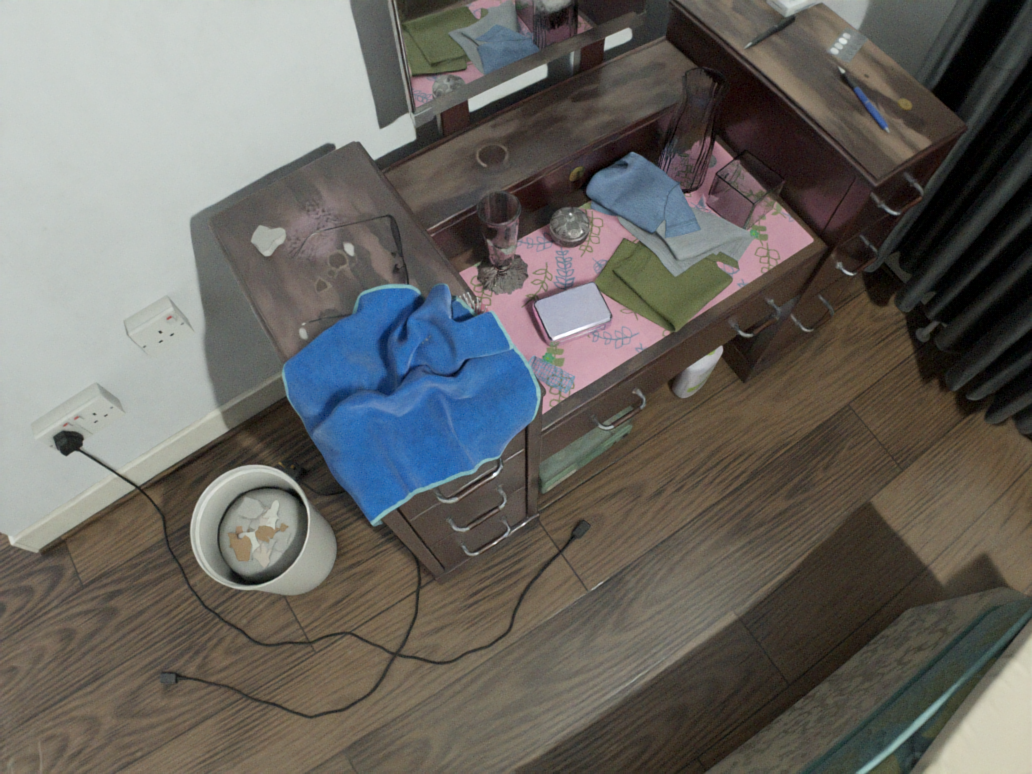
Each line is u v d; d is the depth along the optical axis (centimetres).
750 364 147.9
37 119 71.0
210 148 90.8
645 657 132.6
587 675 131.5
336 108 98.6
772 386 154.0
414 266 84.9
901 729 81.9
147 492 145.9
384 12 89.2
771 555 139.8
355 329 79.0
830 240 105.1
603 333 100.3
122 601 136.7
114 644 133.2
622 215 106.0
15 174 74.6
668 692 129.9
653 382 109.0
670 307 100.3
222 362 131.9
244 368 138.0
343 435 75.0
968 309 133.4
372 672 131.9
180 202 95.1
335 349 78.1
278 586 121.4
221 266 111.0
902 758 78.6
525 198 103.8
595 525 142.8
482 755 125.9
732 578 138.2
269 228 87.5
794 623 134.4
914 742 79.4
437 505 92.5
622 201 106.2
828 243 105.8
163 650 133.0
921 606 125.3
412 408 77.2
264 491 127.1
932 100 96.2
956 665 87.1
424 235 86.6
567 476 144.7
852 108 95.1
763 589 137.1
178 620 135.4
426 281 84.0
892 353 156.9
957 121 94.6
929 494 143.8
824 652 131.9
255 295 83.7
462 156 101.2
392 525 87.4
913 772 74.3
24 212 79.5
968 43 104.0
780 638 133.3
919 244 144.8
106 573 139.0
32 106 69.3
